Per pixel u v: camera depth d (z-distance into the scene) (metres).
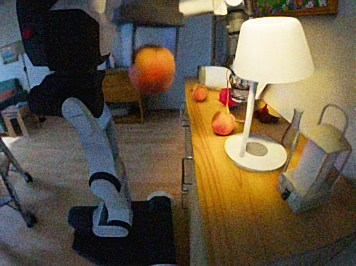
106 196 0.674
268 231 0.276
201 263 0.356
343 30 0.334
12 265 0.698
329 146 0.232
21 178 1.473
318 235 0.247
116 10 0.200
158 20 0.225
